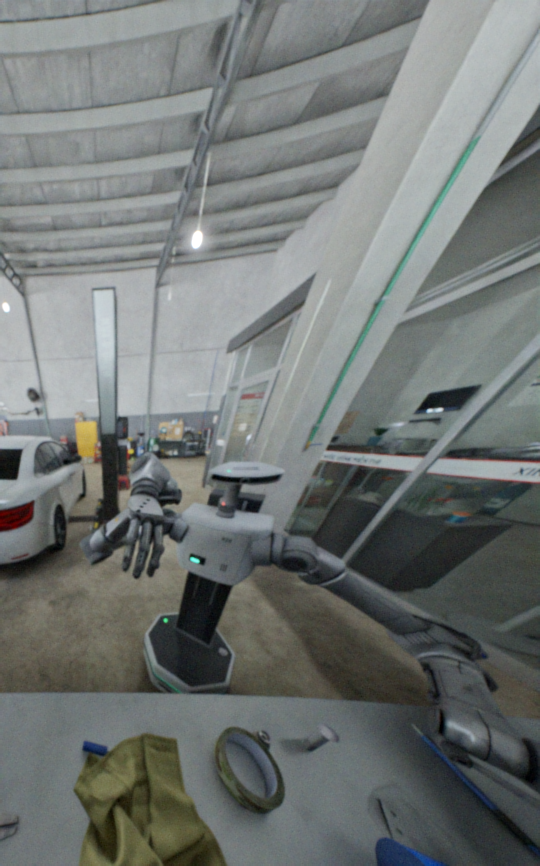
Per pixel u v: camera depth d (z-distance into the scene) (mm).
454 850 365
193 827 353
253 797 361
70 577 2343
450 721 411
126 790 381
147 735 456
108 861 331
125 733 471
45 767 432
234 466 649
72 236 6098
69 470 3437
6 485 1964
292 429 1758
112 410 2788
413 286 1375
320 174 5223
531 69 1119
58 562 2619
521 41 1093
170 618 1492
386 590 1881
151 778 400
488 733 389
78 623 1784
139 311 8188
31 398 9410
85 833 363
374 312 1400
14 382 9430
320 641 1575
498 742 382
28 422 10252
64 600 2031
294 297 2665
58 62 3539
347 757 438
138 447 10174
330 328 1464
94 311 2314
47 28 3281
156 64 3606
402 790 408
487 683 508
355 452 2091
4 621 1836
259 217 6235
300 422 1731
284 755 438
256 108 4172
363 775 420
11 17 3255
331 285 1479
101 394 2697
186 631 1361
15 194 5161
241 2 3118
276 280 7468
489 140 1179
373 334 1472
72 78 3664
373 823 377
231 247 7205
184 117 4132
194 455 10695
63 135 4229
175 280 7792
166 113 3944
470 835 377
